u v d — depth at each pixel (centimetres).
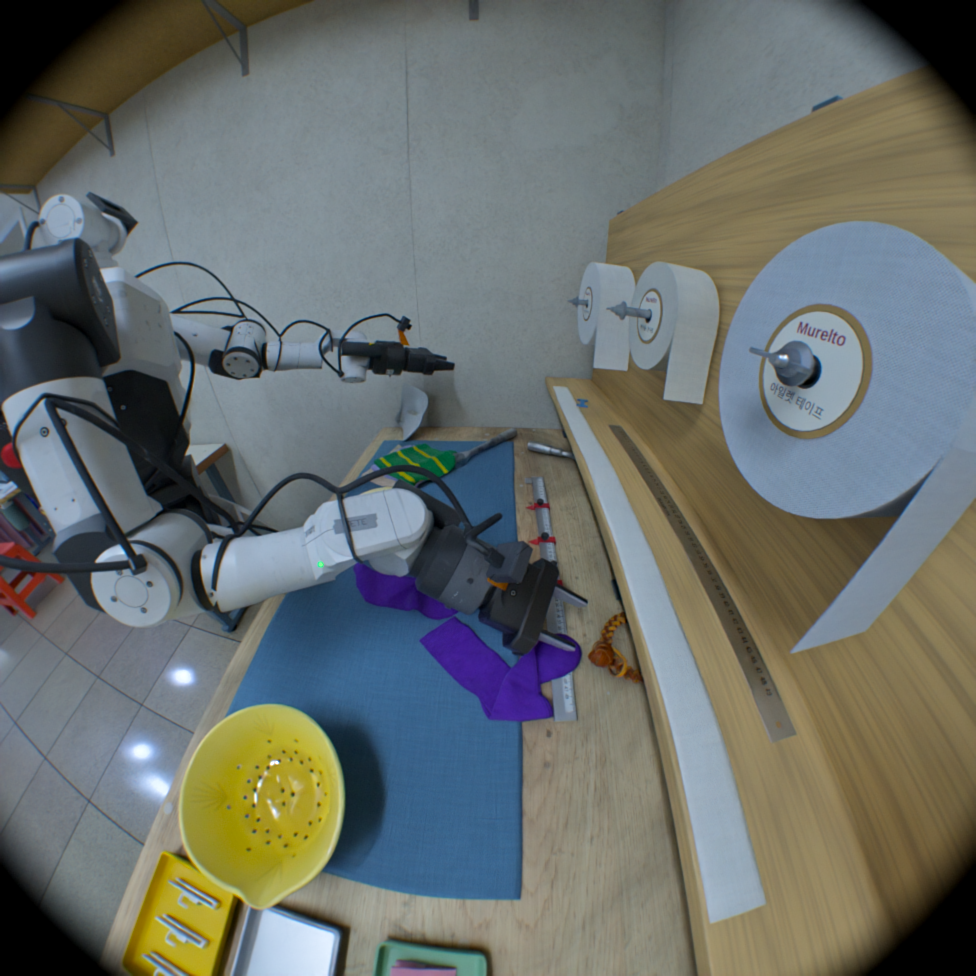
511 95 41.4
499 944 11.9
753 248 19.9
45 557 120.0
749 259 20.9
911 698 7.3
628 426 55.5
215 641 103.4
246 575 22.8
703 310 26.6
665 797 21.7
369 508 28.5
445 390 91.3
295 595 43.9
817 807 8.8
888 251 5.4
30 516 125.4
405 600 44.4
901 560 8.0
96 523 13.8
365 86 38.7
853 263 7.1
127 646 89.6
